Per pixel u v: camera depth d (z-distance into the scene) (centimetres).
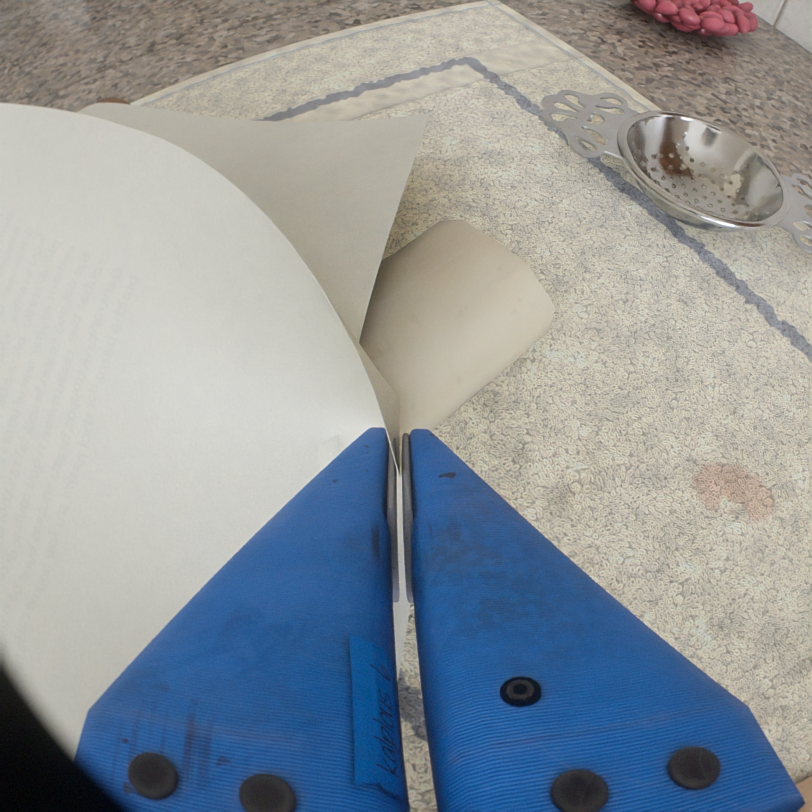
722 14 34.8
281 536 6.0
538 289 15.0
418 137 16.9
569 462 15.9
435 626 5.2
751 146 23.9
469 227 15.5
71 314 9.3
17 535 7.3
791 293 21.9
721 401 18.2
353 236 13.9
